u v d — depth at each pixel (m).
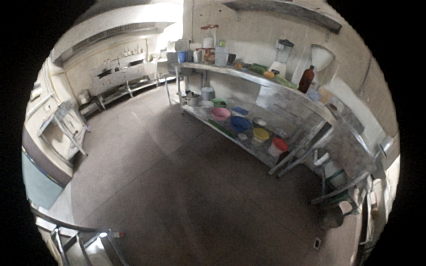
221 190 0.834
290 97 0.427
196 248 0.538
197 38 1.028
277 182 0.902
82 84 1.073
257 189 0.853
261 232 0.615
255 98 1.132
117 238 0.460
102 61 1.177
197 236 0.594
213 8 0.539
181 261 0.464
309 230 0.560
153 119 1.448
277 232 0.603
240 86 1.172
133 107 1.737
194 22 0.825
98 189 0.672
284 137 1.131
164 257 0.464
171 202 0.736
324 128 0.489
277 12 0.278
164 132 1.260
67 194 0.470
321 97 0.367
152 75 2.589
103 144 1.052
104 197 0.643
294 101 0.426
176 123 1.399
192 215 0.689
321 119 0.373
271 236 0.587
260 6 0.293
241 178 0.918
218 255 0.512
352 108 0.340
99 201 0.603
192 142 1.174
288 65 0.638
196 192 0.809
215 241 0.578
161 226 0.609
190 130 1.314
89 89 1.343
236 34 0.723
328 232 0.479
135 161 0.944
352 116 0.361
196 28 0.898
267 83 0.474
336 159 0.411
